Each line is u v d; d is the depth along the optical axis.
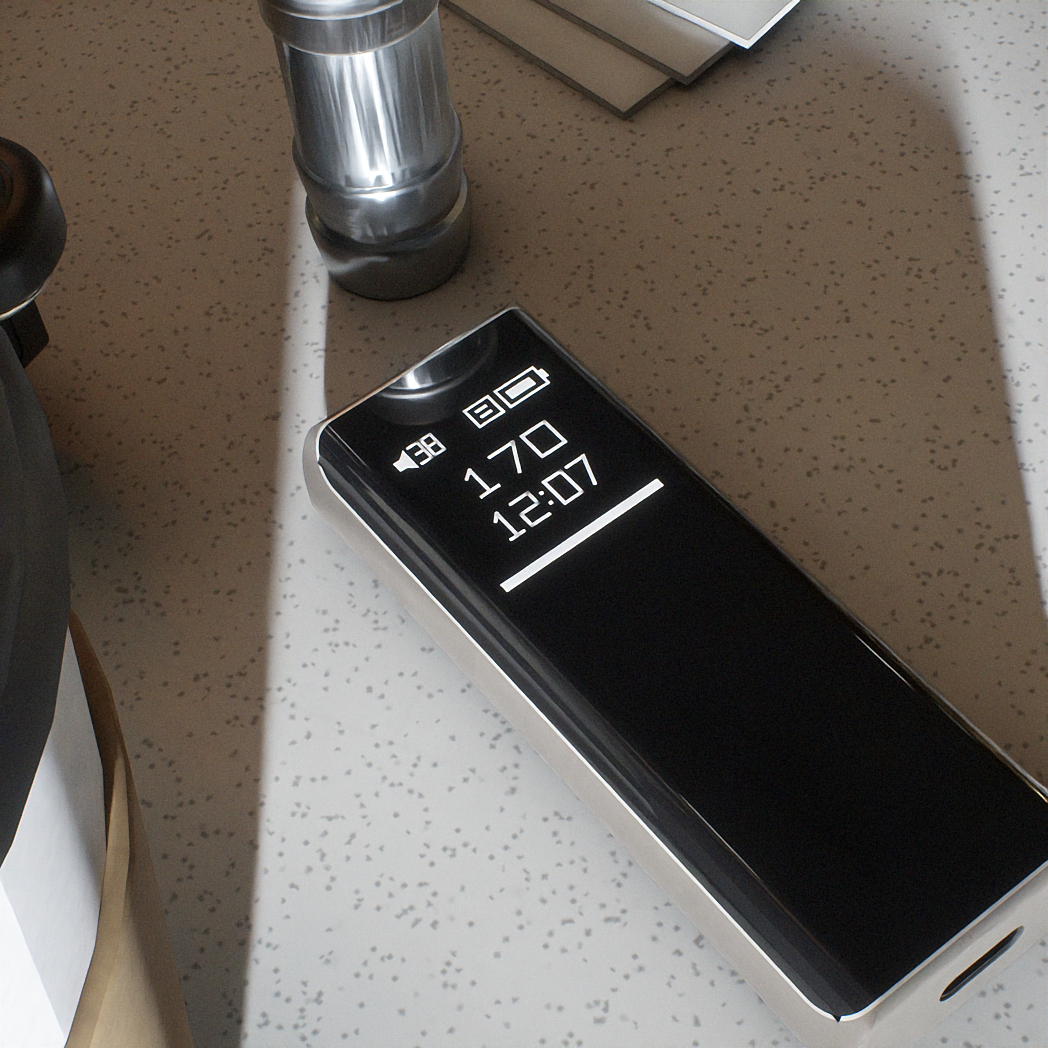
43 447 0.086
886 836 0.163
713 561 0.179
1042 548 0.193
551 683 0.174
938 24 0.236
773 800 0.165
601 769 0.171
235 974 0.174
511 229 0.222
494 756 0.184
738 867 0.162
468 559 0.181
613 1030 0.168
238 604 0.196
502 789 0.182
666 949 0.172
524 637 0.176
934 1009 0.162
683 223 0.221
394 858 0.179
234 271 0.222
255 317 0.218
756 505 0.198
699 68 0.231
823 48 0.236
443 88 0.201
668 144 0.228
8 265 0.158
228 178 0.230
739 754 0.168
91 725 0.098
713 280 0.216
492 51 0.240
